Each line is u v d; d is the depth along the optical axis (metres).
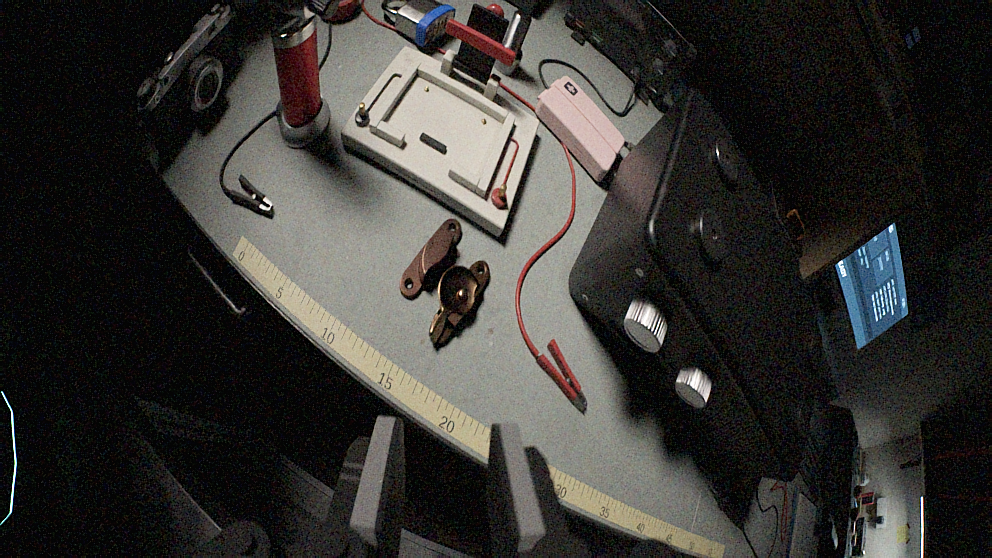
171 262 0.814
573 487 0.250
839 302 0.403
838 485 0.630
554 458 0.253
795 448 0.176
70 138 0.571
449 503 0.937
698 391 0.192
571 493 0.248
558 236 0.301
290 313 0.225
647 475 0.271
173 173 0.210
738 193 0.185
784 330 0.182
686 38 0.480
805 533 0.335
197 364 0.786
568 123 0.320
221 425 0.505
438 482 0.946
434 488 0.938
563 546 0.052
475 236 0.282
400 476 0.084
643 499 0.263
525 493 0.068
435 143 0.272
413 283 0.254
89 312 0.571
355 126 0.260
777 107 0.419
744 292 0.176
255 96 0.258
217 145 0.233
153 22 0.423
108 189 0.704
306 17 0.156
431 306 0.257
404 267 0.259
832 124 0.315
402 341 0.245
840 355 0.626
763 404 0.171
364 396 0.483
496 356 0.261
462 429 0.240
